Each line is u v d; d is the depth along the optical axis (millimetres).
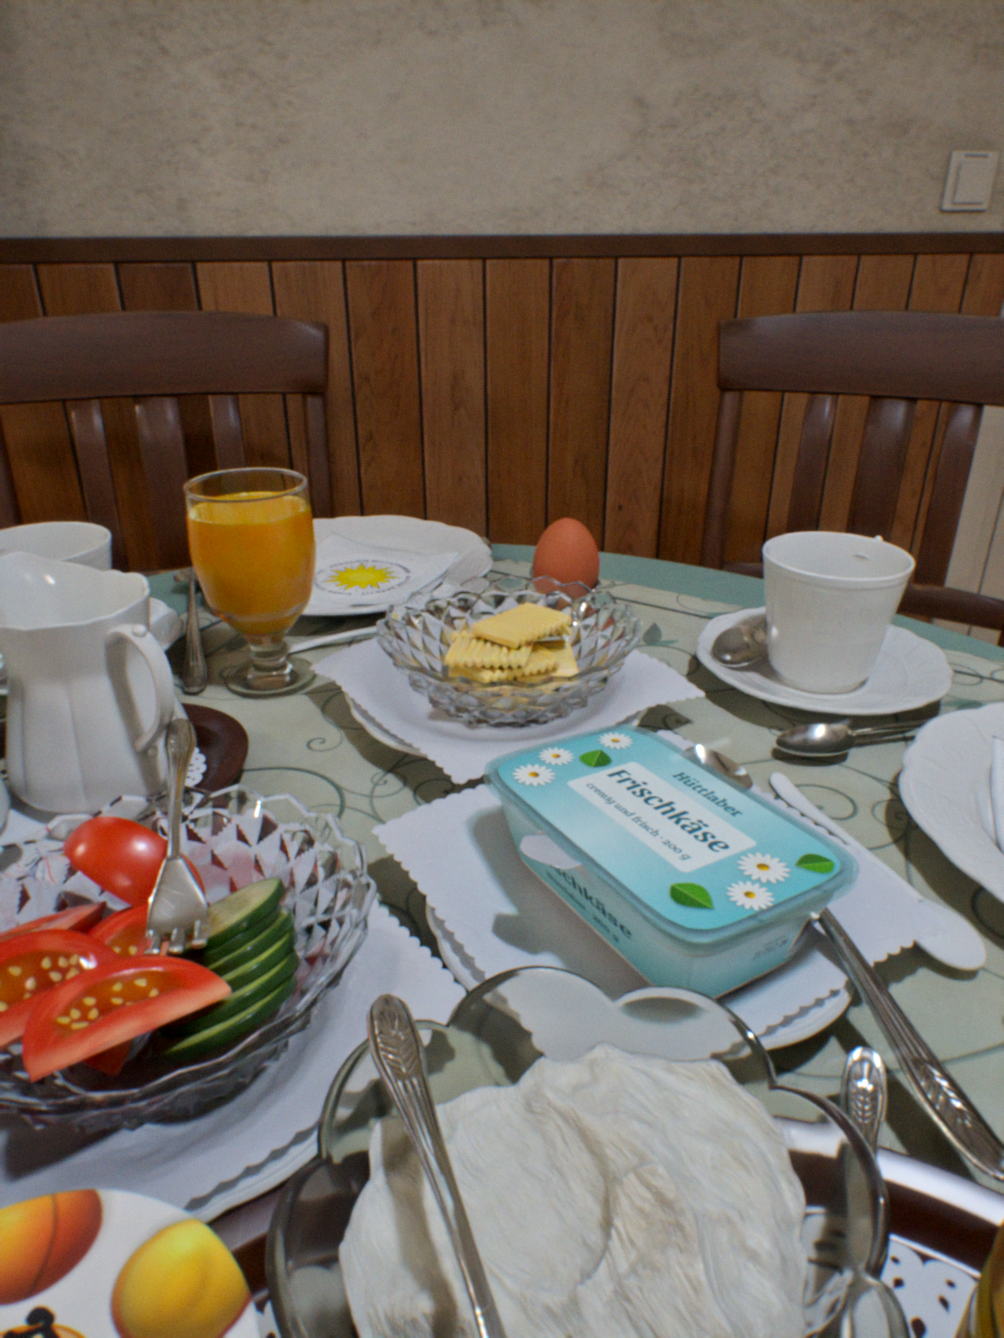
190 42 1092
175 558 1081
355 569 684
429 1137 190
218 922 291
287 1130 245
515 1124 218
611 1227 184
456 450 1372
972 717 455
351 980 300
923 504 1596
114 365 1000
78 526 552
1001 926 348
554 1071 229
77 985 247
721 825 318
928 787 401
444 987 286
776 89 1257
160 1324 139
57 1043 229
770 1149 206
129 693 396
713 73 1231
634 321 1347
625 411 1404
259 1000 261
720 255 1332
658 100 1230
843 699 500
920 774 409
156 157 1134
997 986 320
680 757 364
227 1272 145
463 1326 171
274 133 1150
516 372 1341
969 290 1441
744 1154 198
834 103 1281
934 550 1019
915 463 1557
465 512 1418
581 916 327
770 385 1036
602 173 1255
